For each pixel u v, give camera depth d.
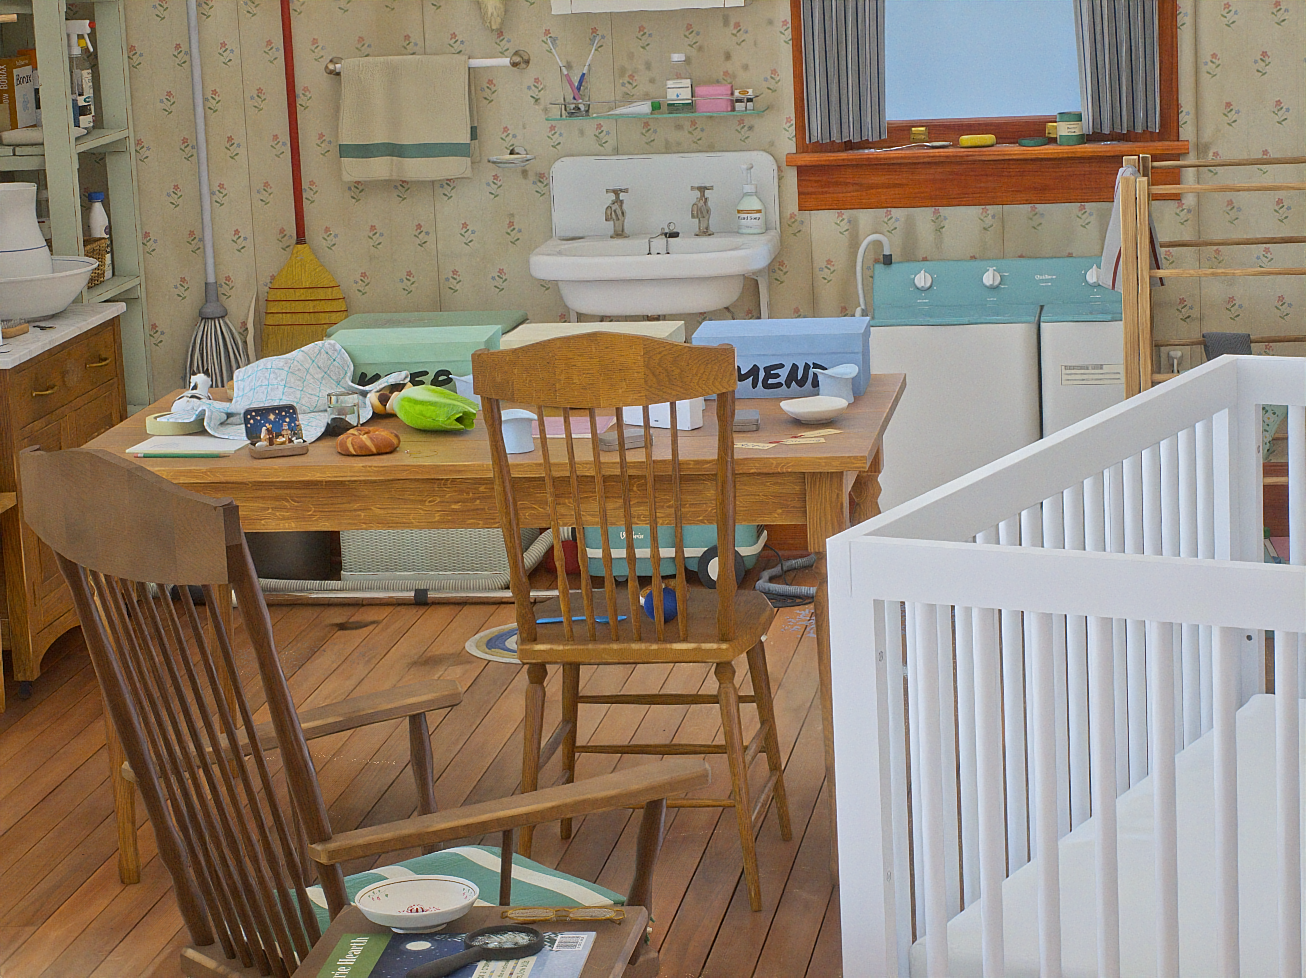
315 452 5.774
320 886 4.321
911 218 8.054
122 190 8.259
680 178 8.090
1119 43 7.852
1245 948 4.133
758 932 5.508
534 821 3.979
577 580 8.103
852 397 5.997
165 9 8.235
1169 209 7.955
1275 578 3.841
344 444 5.725
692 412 5.800
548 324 6.314
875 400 6.009
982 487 4.438
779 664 7.218
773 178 8.055
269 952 4.125
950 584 4.046
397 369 6.188
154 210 8.340
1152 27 7.828
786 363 6.069
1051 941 4.077
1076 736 4.809
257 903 4.101
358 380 6.201
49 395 7.348
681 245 8.005
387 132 8.134
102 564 3.915
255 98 8.244
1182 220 7.955
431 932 3.655
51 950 5.592
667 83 8.003
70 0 8.166
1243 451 5.288
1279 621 3.849
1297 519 5.270
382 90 8.114
